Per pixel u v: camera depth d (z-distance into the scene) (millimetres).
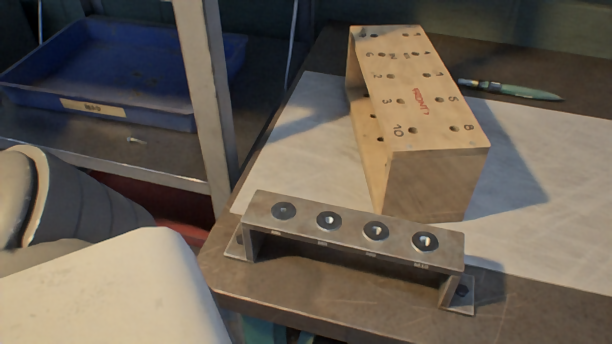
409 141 482
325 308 480
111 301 127
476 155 486
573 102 767
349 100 721
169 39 976
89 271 135
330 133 692
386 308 480
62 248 189
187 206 1111
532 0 853
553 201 593
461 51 891
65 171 224
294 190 603
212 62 539
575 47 888
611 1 815
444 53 884
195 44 524
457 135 491
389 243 450
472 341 454
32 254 182
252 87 895
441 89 557
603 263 521
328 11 982
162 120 775
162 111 749
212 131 613
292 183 613
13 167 211
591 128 710
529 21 880
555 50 903
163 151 752
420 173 498
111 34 1003
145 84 896
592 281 503
